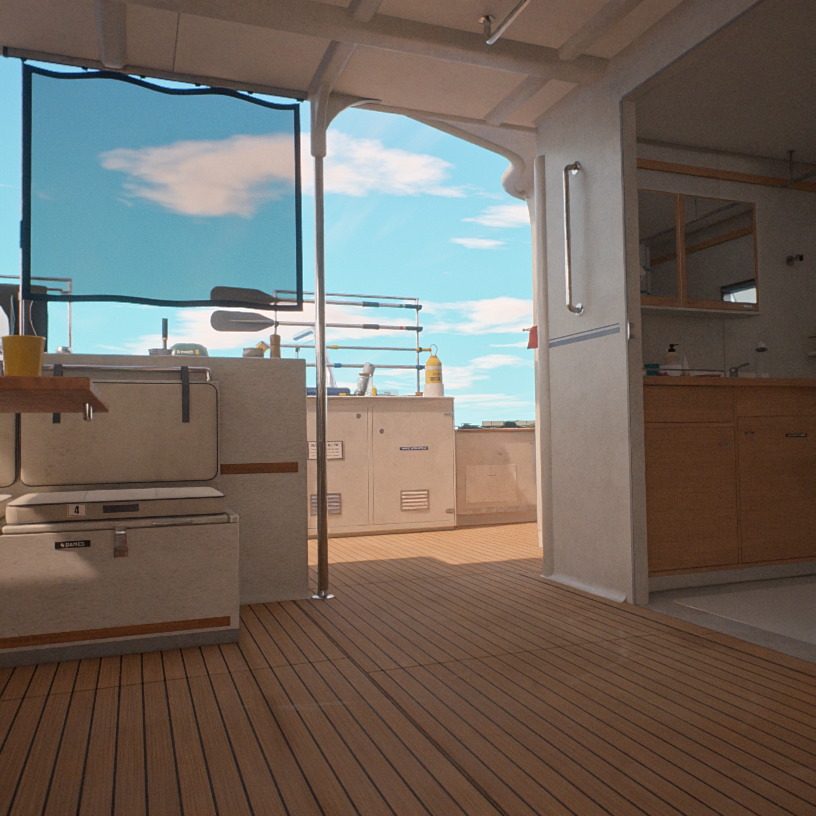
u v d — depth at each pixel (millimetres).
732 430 3037
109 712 1720
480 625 2453
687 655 2091
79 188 2695
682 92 3048
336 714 1687
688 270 3404
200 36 2569
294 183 2976
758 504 3069
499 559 3741
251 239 2894
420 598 2873
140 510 2195
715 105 3175
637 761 1422
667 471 2913
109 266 2688
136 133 2756
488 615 2587
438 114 3213
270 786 1343
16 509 2082
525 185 4128
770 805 1248
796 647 2152
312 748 1504
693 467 2959
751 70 2871
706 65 2826
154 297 2780
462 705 1731
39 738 1576
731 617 2501
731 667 1979
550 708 1703
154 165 2800
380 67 2804
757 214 3569
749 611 2580
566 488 3138
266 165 2951
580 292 3038
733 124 3375
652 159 3529
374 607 2734
